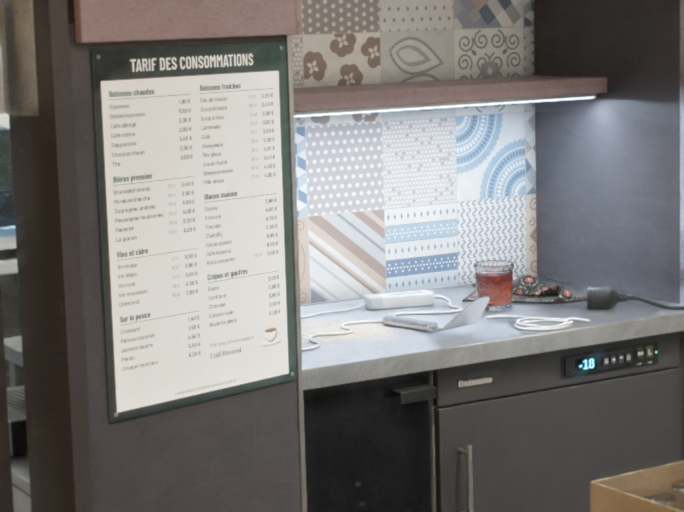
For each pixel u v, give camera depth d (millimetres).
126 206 2679
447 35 3864
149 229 2715
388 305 3668
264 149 2875
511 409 3374
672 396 3591
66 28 2570
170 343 2766
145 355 2731
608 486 1902
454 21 3870
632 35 3684
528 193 4033
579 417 3466
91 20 2584
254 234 2876
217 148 2801
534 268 4067
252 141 2855
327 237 3761
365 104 3458
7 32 2627
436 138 3880
